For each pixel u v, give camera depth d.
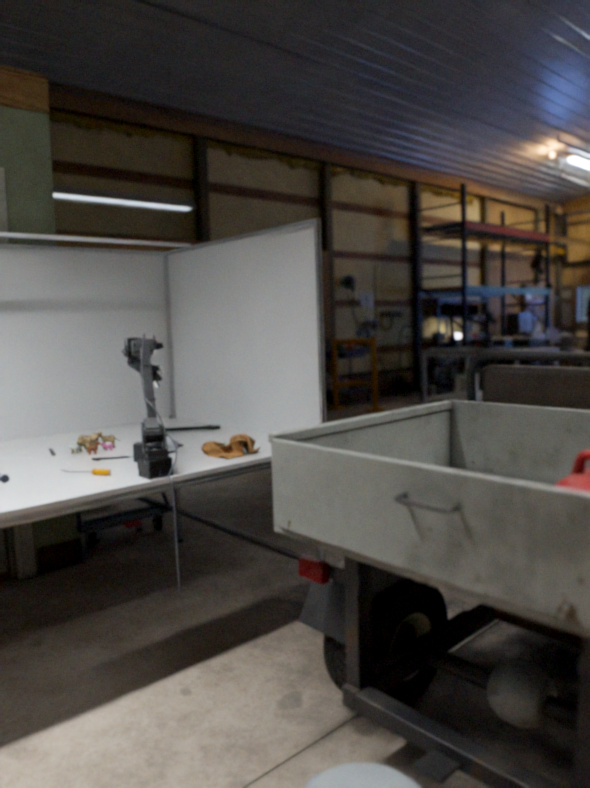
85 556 3.557
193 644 2.523
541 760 1.763
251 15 6.308
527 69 8.289
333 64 7.490
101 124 7.473
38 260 3.123
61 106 7.010
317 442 1.896
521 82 8.662
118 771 1.783
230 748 1.877
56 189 6.184
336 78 7.849
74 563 3.434
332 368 9.388
